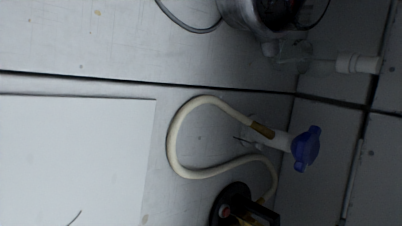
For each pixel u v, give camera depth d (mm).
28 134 242
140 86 309
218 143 411
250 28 339
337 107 470
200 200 409
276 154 522
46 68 247
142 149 319
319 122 487
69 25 252
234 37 390
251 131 438
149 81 317
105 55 277
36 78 244
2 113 228
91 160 283
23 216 253
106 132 287
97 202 296
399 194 410
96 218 299
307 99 505
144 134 317
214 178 420
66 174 269
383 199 422
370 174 431
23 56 235
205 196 415
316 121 490
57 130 256
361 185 438
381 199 423
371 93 463
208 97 366
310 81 496
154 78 319
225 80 395
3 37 224
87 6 259
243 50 408
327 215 480
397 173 411
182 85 372
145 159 325
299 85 508
